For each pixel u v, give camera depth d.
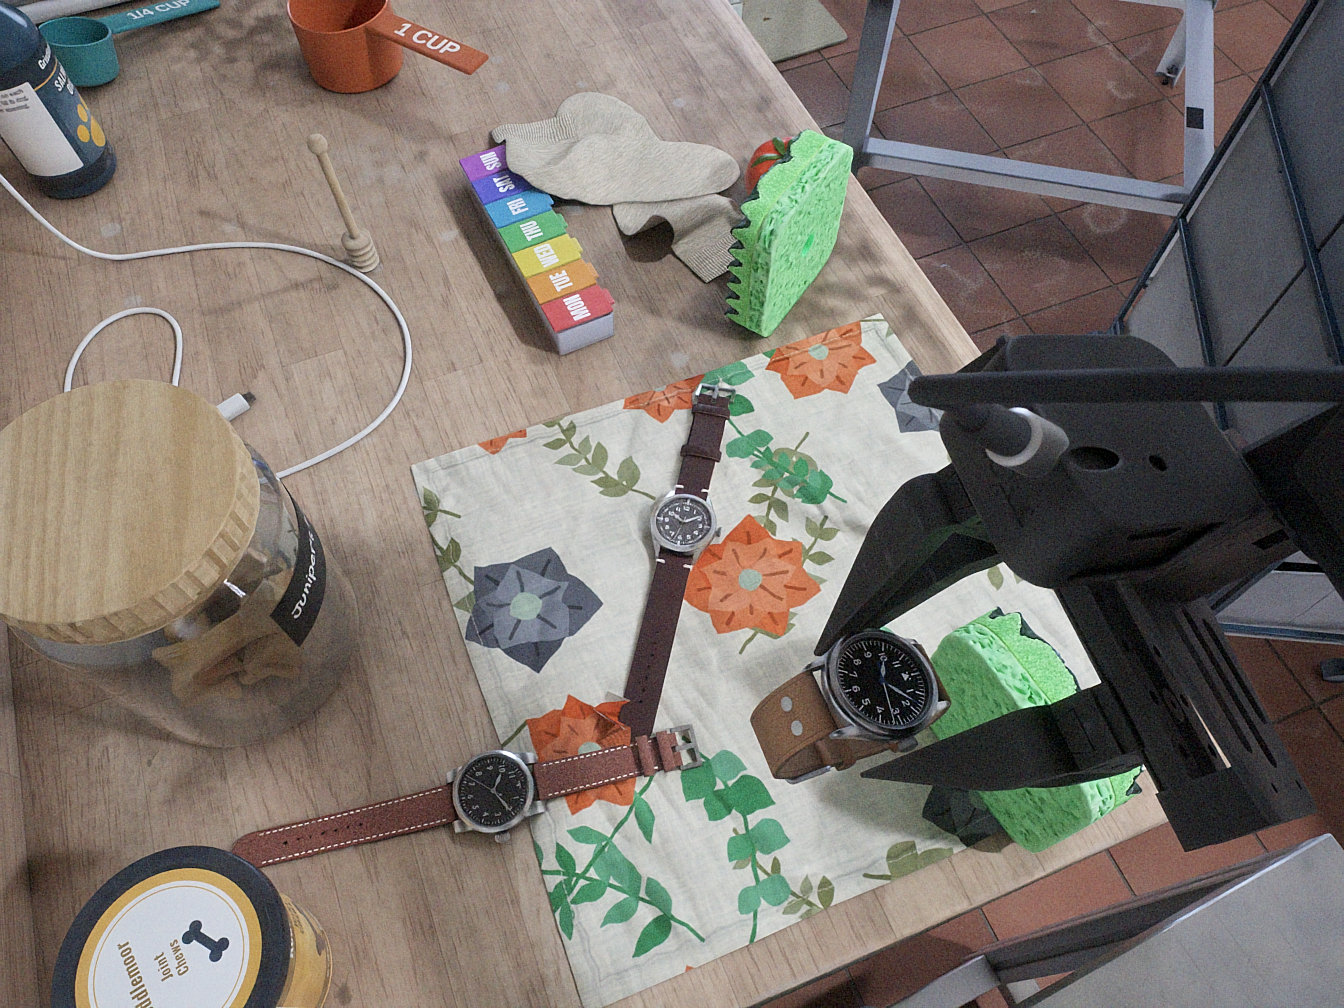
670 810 0.512
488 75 0.798
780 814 0.509
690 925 0.485
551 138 0.756
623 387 0.644
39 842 0.513
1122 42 2.192
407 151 0.757
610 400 0.640
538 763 0.519
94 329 0.675
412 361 0.659
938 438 0.618
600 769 0.519
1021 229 1.930
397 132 0.768
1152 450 0.191
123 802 0.522
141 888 0.411
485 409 0.639
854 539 0.585
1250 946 0.580
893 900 0.489
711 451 0.609
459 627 0.565
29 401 0.651
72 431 0.429
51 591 0.392
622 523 0.594
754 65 0.796
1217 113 2.074
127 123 0.781
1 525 0.407
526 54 0.810
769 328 0.650
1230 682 0.260
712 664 0.549
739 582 0.573
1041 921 1.326
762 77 0.788
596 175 0.724
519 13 0.836
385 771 0.526
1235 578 0.265
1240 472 0.196
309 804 0.519
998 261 1.892
